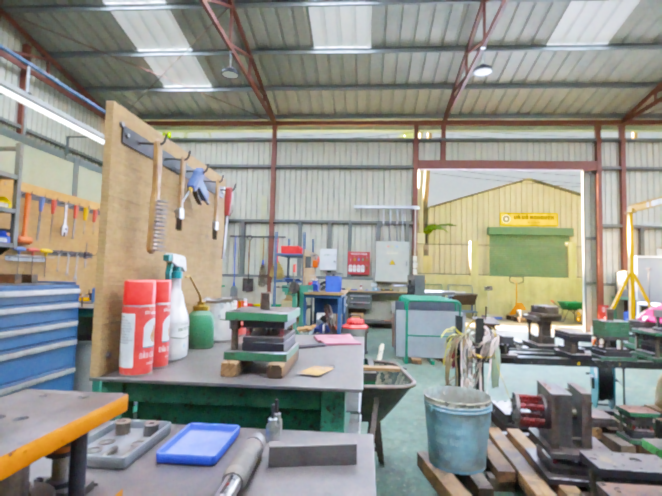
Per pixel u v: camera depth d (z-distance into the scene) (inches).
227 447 26.65
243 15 275.77
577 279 495.20
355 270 371.70
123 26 288.95
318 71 326.22
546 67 313.00
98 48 310.72
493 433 104.10
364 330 223.90
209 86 348.29
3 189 104.10
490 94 347.62
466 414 86.36
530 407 85.33
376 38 290.82
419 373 193.11
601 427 110.79
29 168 113.29
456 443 87.00
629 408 102.41
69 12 278.76
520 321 432.88
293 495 21.44
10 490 15.97
